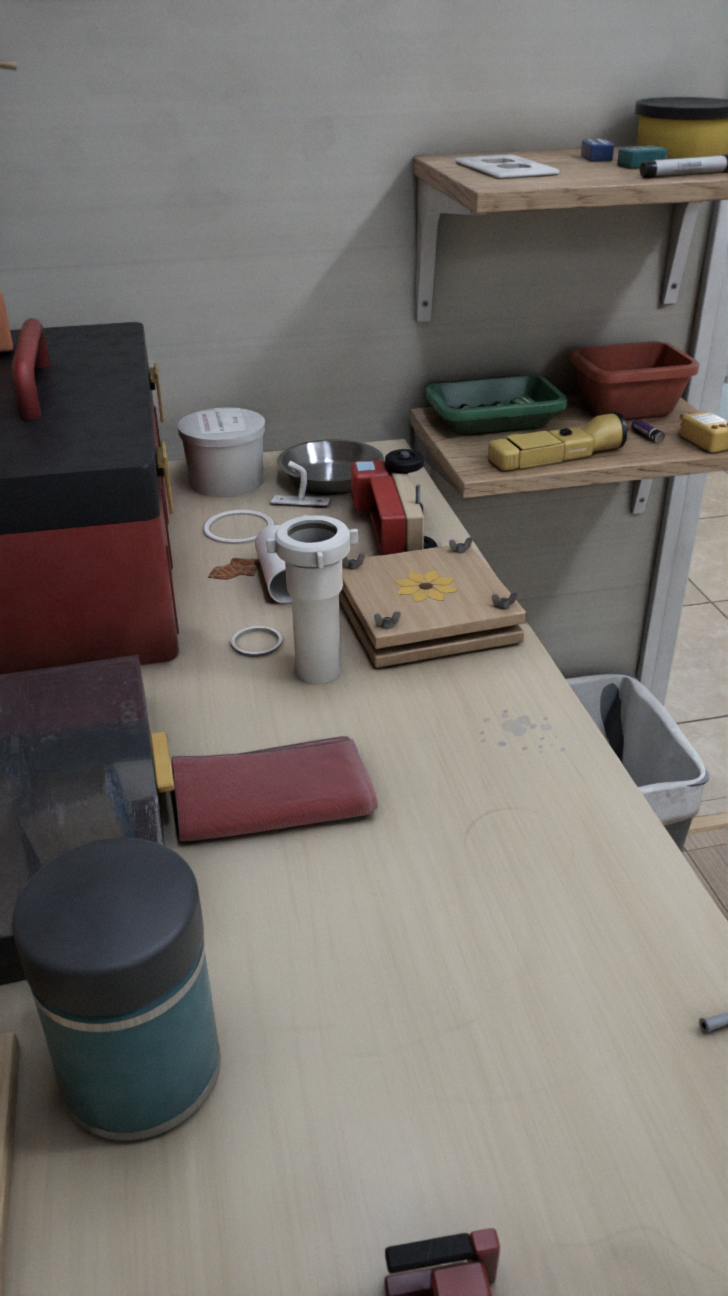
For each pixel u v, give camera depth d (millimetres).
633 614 1599
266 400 1285
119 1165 509
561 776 751
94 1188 499
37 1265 470
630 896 653
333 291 1231
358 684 851
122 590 836
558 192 989
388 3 1083
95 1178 503
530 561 1503
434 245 1205
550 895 655
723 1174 502
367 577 931
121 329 1087
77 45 1042
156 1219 486
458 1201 492
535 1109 532
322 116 1127
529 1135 520
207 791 709
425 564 951
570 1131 521
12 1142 515
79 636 850
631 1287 459
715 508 3162
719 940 623
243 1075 550
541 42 1135
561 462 1181
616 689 1631
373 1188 498
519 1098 537
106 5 1030
